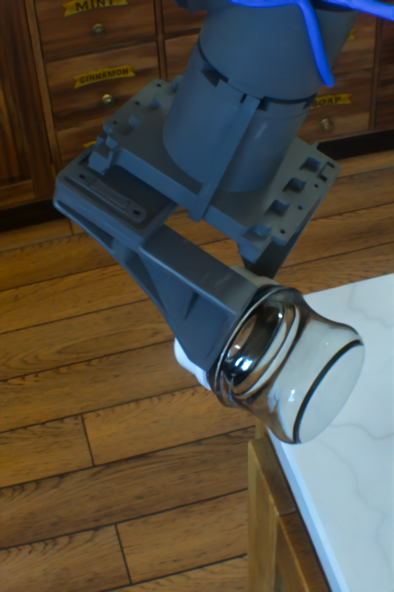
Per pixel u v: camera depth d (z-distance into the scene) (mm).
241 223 374
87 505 1612
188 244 390
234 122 349
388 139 2296
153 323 1926
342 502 564
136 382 1814
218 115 353
